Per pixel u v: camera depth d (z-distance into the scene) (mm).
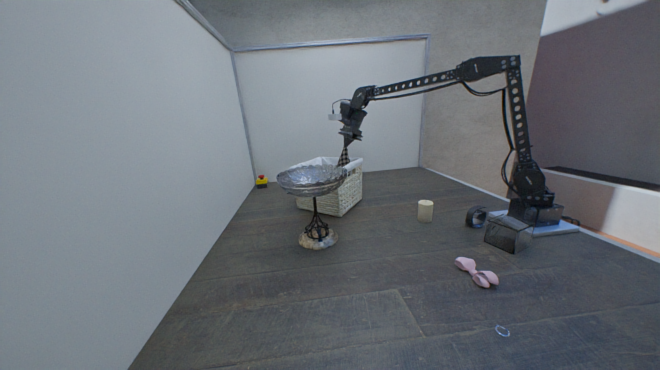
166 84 602
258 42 1419
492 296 474
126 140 446
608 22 2073
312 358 384
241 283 579
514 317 424
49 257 296
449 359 364
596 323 399
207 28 922
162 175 545
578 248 596
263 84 1315
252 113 1362
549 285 488
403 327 424
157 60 574
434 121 1693
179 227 591
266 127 1396
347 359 377
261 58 1271
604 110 2166
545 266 544
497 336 392
